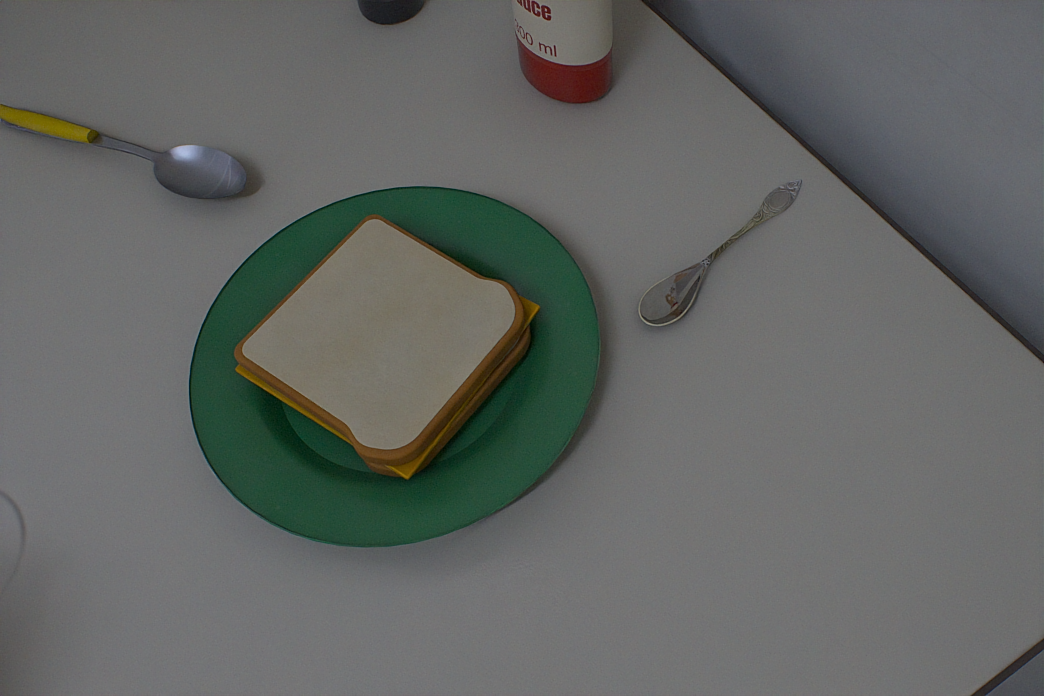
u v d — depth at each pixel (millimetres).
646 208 484
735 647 366
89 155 537
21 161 539
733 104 517
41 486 428
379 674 372
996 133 418
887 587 373
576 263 447
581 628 375
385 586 390
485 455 404
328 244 471
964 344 427
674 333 443
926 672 355
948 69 423
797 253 461
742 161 495
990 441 402
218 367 436
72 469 431
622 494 403
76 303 482
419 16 577
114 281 487
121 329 471
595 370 416
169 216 508
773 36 525
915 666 357
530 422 410
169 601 394
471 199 475
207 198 496
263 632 384
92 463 432
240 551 403
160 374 455
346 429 392
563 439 400
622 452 413
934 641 361
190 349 461
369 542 383
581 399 410
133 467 429
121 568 404
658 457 411
